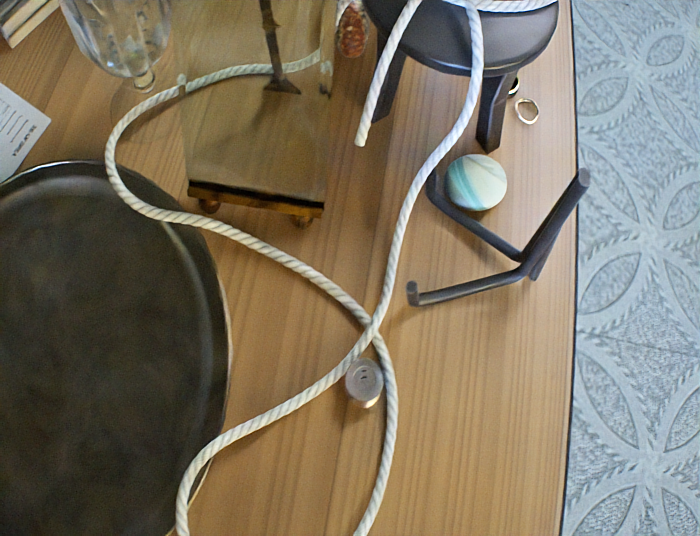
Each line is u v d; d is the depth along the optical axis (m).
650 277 1.260
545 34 0.387
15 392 0.380
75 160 0.437
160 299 0.411
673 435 1.128
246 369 0.399
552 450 0.386
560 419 0.394
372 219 0.444
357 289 0.423
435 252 0.436
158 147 0.460
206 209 0.434
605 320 1.219
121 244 0.425
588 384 1.167
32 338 0.395
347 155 0.463
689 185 1.358
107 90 0.480
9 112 0.471
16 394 0.380
